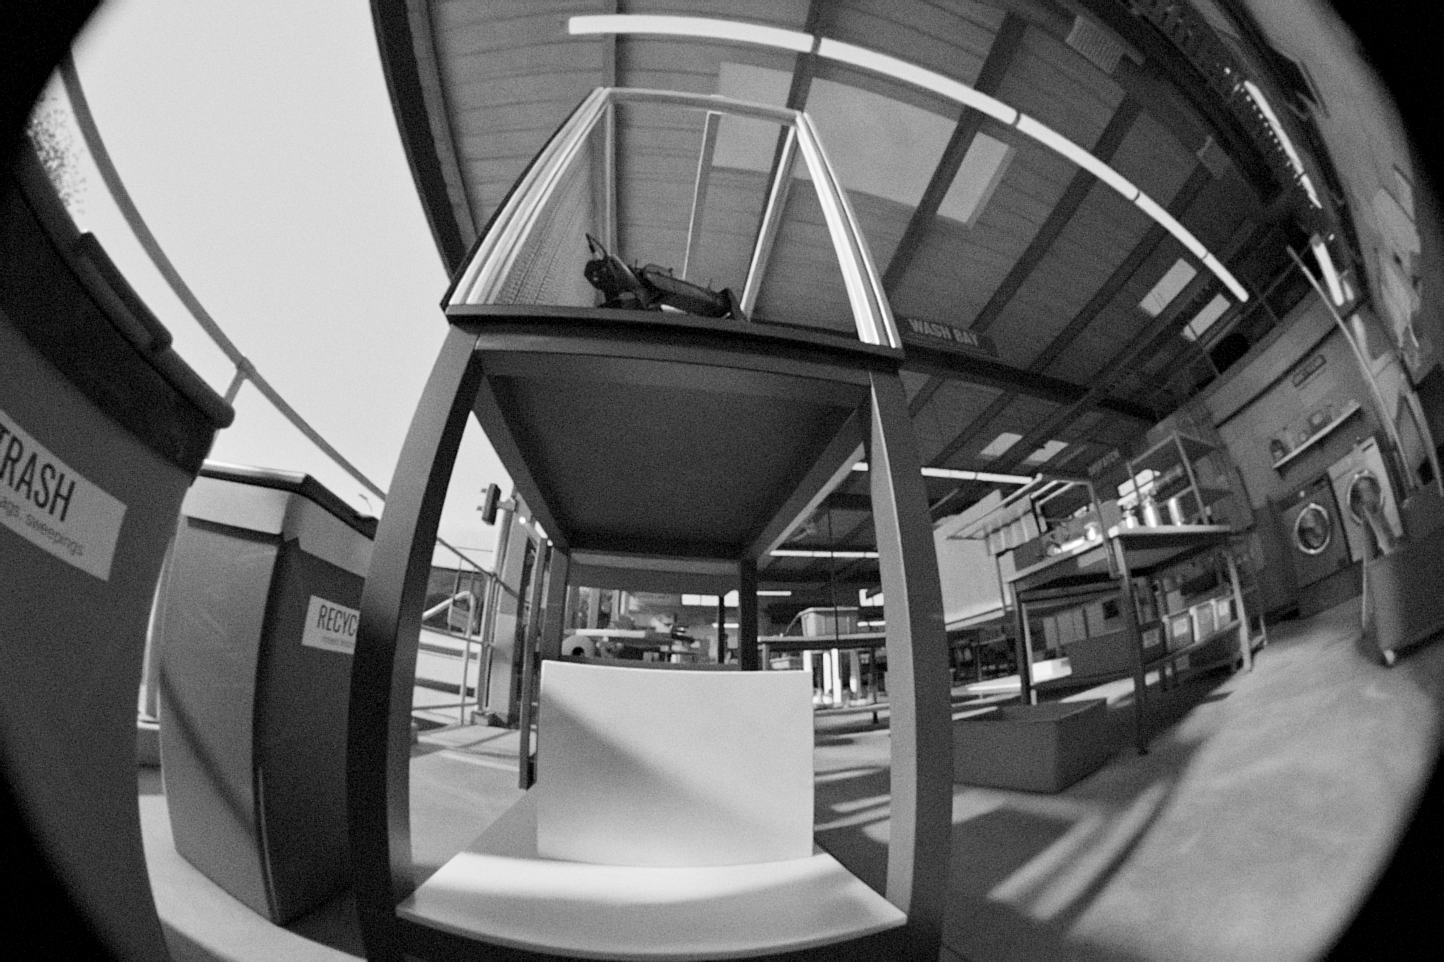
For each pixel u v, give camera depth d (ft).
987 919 1.300
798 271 13.512
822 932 0.835
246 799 0.792
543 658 3.389
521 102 7.958
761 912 0.996
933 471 18.243
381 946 0.537
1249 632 4.562
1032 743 3.347
